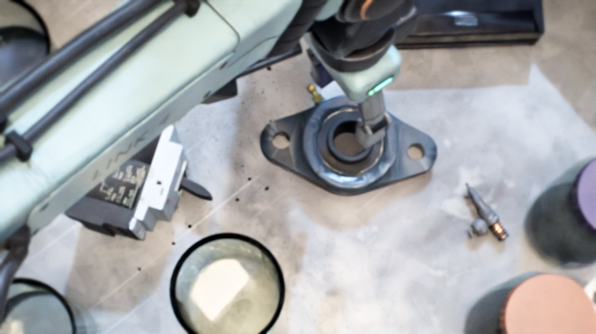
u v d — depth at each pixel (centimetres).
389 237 75.2
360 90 55.3
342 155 72.4
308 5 40.8
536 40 76.3
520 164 76.2
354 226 75.3
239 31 37.6
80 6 77.5
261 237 75.1
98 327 73.9
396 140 73.5
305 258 74.9
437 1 74.7
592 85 77.2
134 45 35.2
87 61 34.9
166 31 36.5
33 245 74.7
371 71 55.1
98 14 77.5
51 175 32.8
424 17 74.5
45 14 77.4
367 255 75.0
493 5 74.7
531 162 76.2
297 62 77.1
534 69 77.3
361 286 74.6
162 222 75.1
